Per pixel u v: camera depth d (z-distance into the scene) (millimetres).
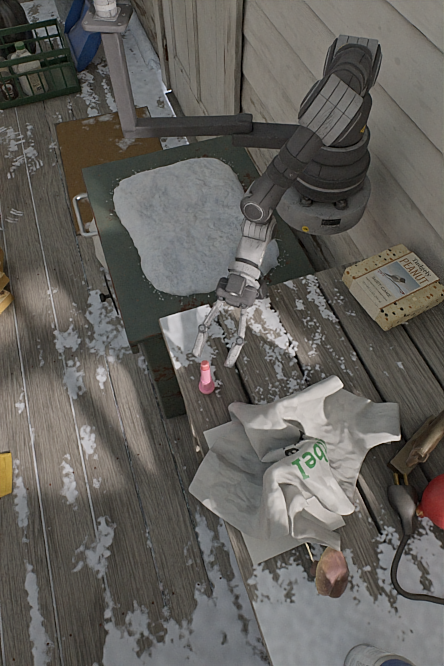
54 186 1992
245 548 552
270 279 1000
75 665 1124
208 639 1149
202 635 1153
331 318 718
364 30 757
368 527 563
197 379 667
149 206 1080
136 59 2494
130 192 1109
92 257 1786
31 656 1134
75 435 1421
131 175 1173
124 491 1335
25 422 1444
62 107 2281
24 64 2182
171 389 1211
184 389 659
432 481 551
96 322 1631
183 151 1219
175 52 2057
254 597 526
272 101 1193
